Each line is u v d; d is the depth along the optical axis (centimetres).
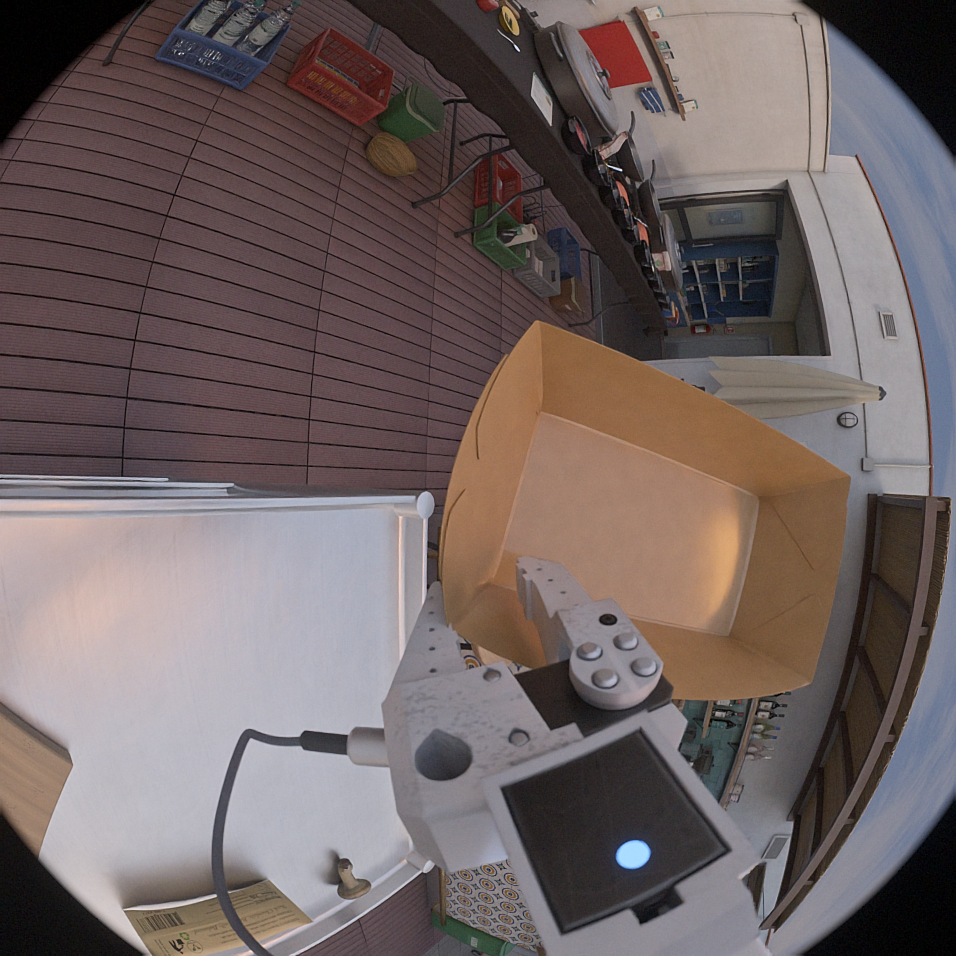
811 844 152.0
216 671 24.0
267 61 79.0
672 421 17.7
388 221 155.9
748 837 261.0
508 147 139.6
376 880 34.4
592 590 19.3
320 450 136.7
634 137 279.5
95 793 14.1
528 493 19.3
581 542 19.5
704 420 17.0
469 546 15.8
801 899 112.3
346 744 9.4
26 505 12.8
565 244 281.1
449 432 195.6
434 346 184.7
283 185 113.1
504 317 235.7
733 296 524.5
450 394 195.5
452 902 169.5
